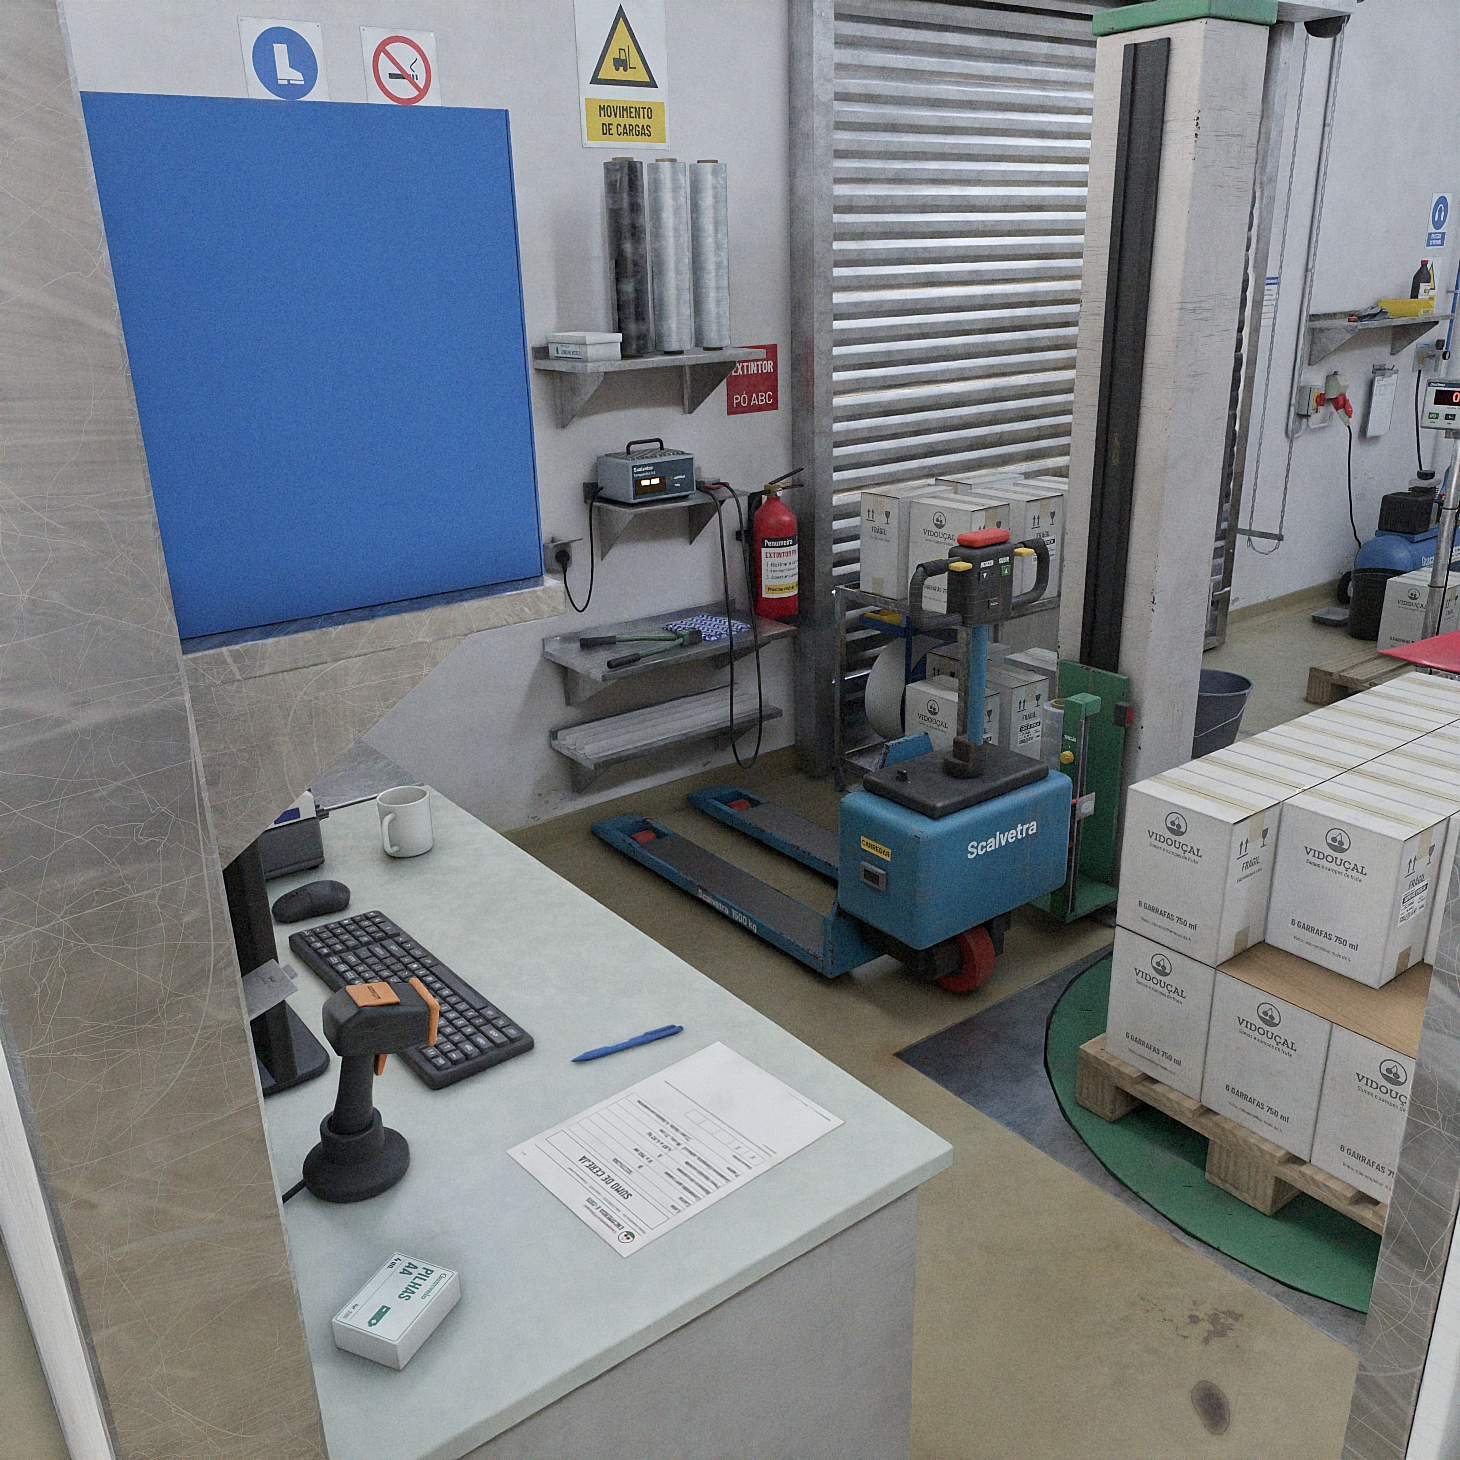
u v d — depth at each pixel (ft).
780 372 13.906
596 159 11.972
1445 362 22.580
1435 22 19.620
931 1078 9.689
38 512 2.065
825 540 14.423
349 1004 4.180
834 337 13.977
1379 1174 7.604
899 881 9.770
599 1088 4.795
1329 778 8.469
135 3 9.462
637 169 11.378
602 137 11.941
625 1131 4.548
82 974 2.302
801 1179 4.292
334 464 2.803
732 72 12.587
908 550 12.546
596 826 13.603
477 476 3.007
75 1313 2.553
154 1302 2.560
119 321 2.070
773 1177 4.305
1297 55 17.815
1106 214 10.361
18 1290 7.784
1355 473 21.737
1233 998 8.150
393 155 2.701
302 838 6.488
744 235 13.168
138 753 2.259
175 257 2.512
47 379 2.023
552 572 12.860
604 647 13.037
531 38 11.302
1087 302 10.694
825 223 13.265
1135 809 8.426
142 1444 2.629
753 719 13.859
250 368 2.648
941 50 13.983
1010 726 12.751
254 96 10.094
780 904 11.759
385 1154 4.337
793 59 12.870
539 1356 3.628
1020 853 10.223
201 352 2.586
